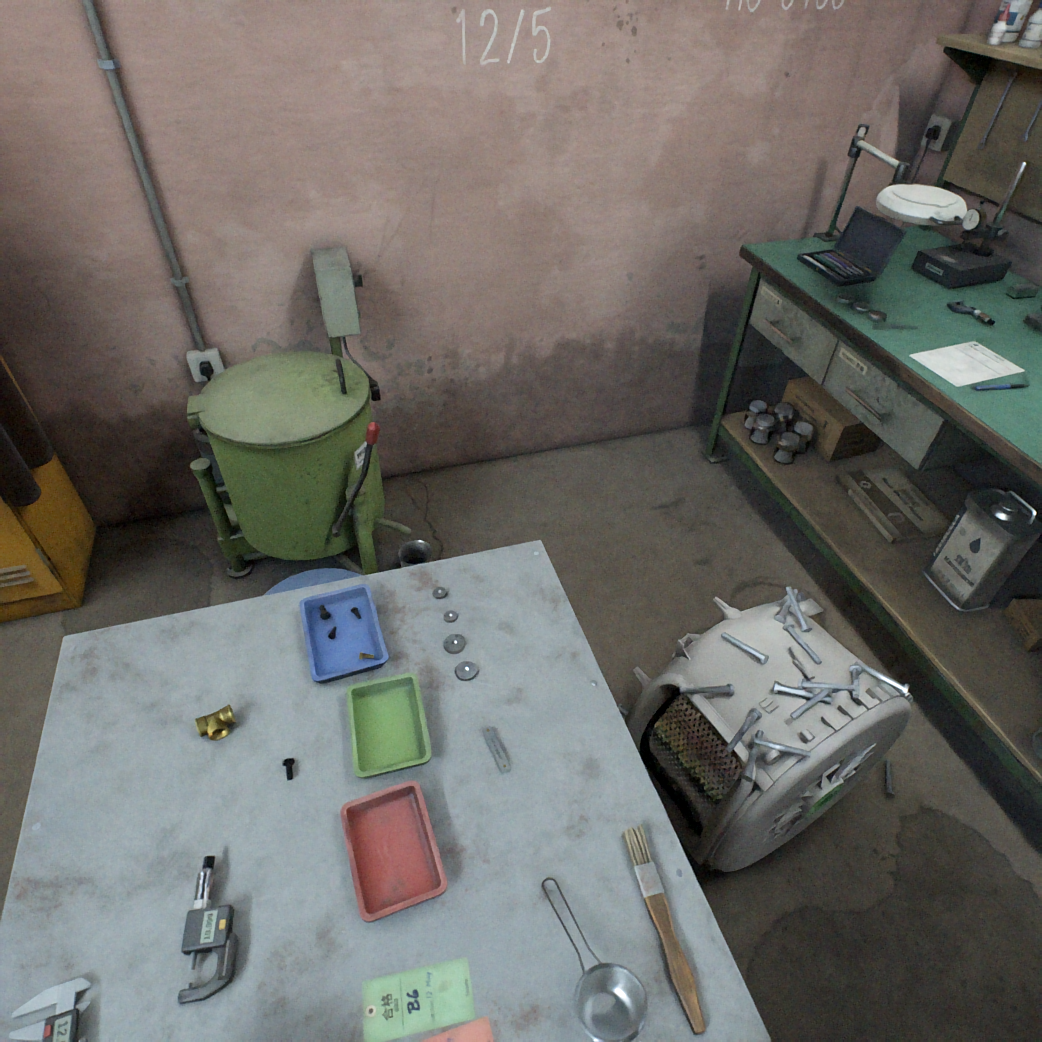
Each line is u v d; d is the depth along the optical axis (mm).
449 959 729
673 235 2222
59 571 1957
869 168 2272
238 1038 676
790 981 1390
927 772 1725
